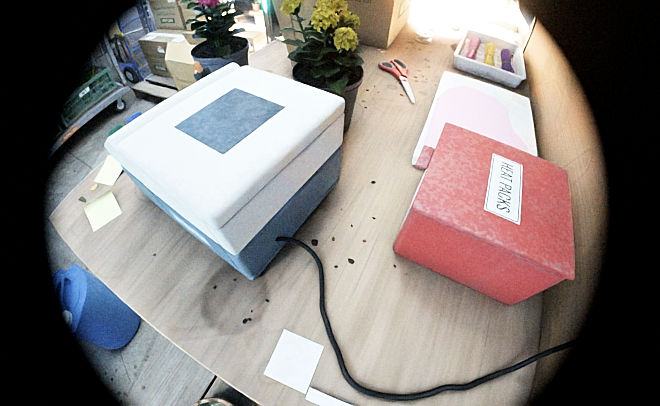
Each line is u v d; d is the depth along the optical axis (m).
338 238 0.340
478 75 0.623
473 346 0.261
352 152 0.439
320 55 0.343
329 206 0.371
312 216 0.360
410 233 0.276
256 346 0.262
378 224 0.353
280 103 0.268
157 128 0.245
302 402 0.232
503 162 0.279
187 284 0.300
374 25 0.659
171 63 1.625
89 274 0.855
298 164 0.254
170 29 2.037
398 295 0.296
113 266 0.309
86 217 0.354
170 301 0.287
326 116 0.259
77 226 0.344
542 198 0.249
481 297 0.293
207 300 0.289
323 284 0.298
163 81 2.145
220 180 0.203
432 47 0.729
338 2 0.303
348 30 0.306
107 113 2.085
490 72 0.599
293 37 0.516
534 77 0.581
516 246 0.216
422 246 0.283
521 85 0.616
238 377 0.243
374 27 0.663
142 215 0.358
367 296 0.295
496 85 0.604
